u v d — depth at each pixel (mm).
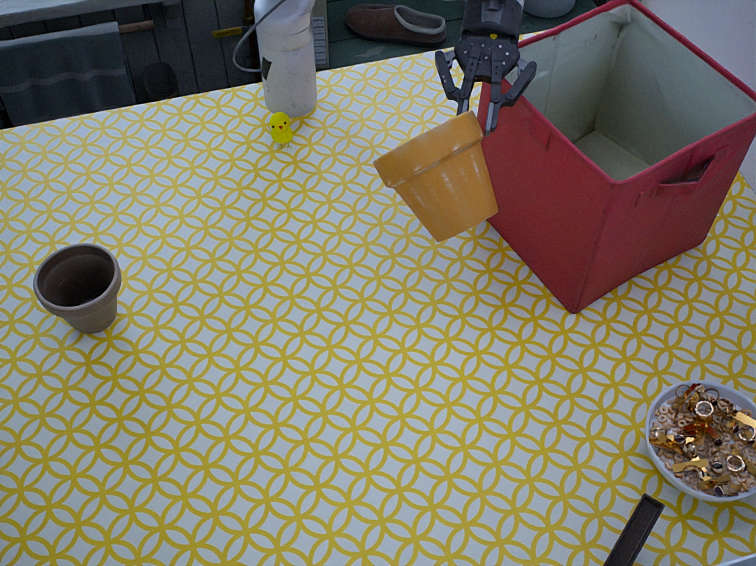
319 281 1345
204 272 1352
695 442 1111
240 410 1214
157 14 2419
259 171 1476
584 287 1254
